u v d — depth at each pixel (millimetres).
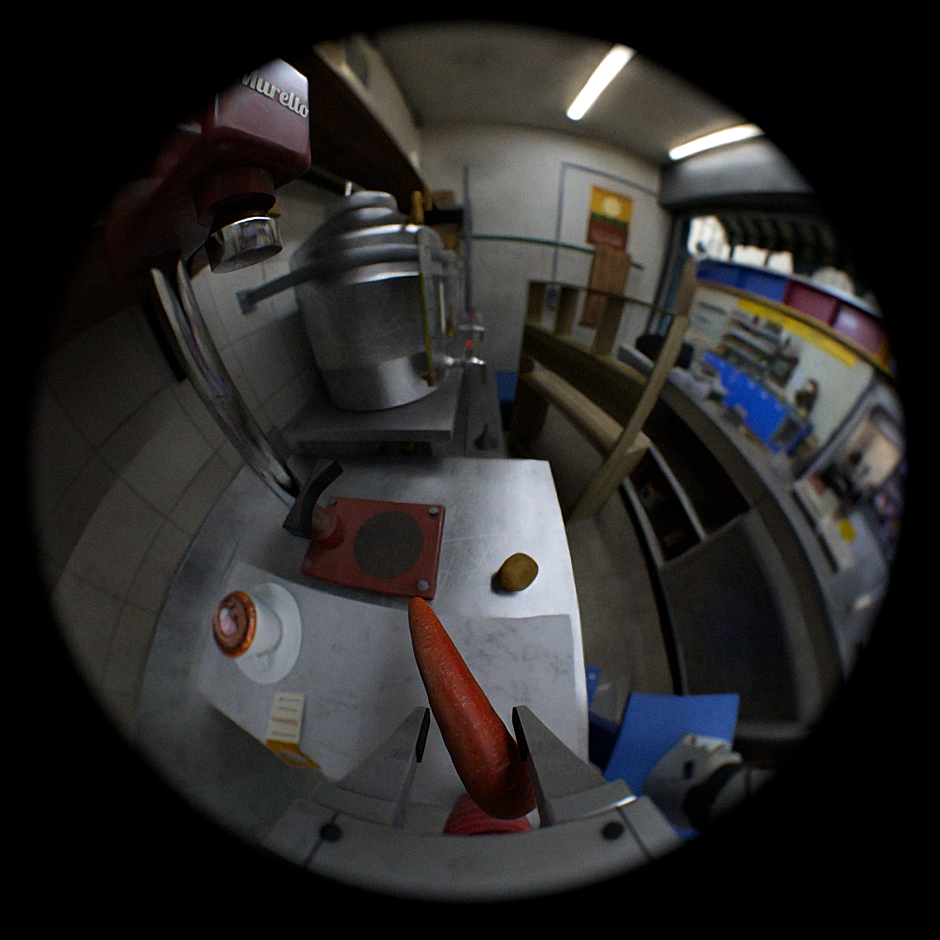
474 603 253
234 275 199
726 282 1852
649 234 1013
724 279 1866
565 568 279
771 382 1558
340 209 205
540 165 793
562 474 1565
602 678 637
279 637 180
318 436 420
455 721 67
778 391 1441
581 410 1053
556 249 1352
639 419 666
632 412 634
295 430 414
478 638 218
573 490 1458
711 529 661
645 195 738
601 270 1390
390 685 173
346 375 378
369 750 109
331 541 272
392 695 164
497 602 253
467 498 373
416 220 212
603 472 870
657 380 540
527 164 804
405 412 439
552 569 280
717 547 541
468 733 61
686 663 484
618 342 1923
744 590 354
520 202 1087
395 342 357
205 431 228
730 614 377
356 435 414
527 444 1805
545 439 1850
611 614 860
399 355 377
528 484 391
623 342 1910
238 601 156
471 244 1388
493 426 1068
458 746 55
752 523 390
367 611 237
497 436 1014
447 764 105
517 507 358
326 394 526
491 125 537
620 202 877
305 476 409
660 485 1105
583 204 995
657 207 780
